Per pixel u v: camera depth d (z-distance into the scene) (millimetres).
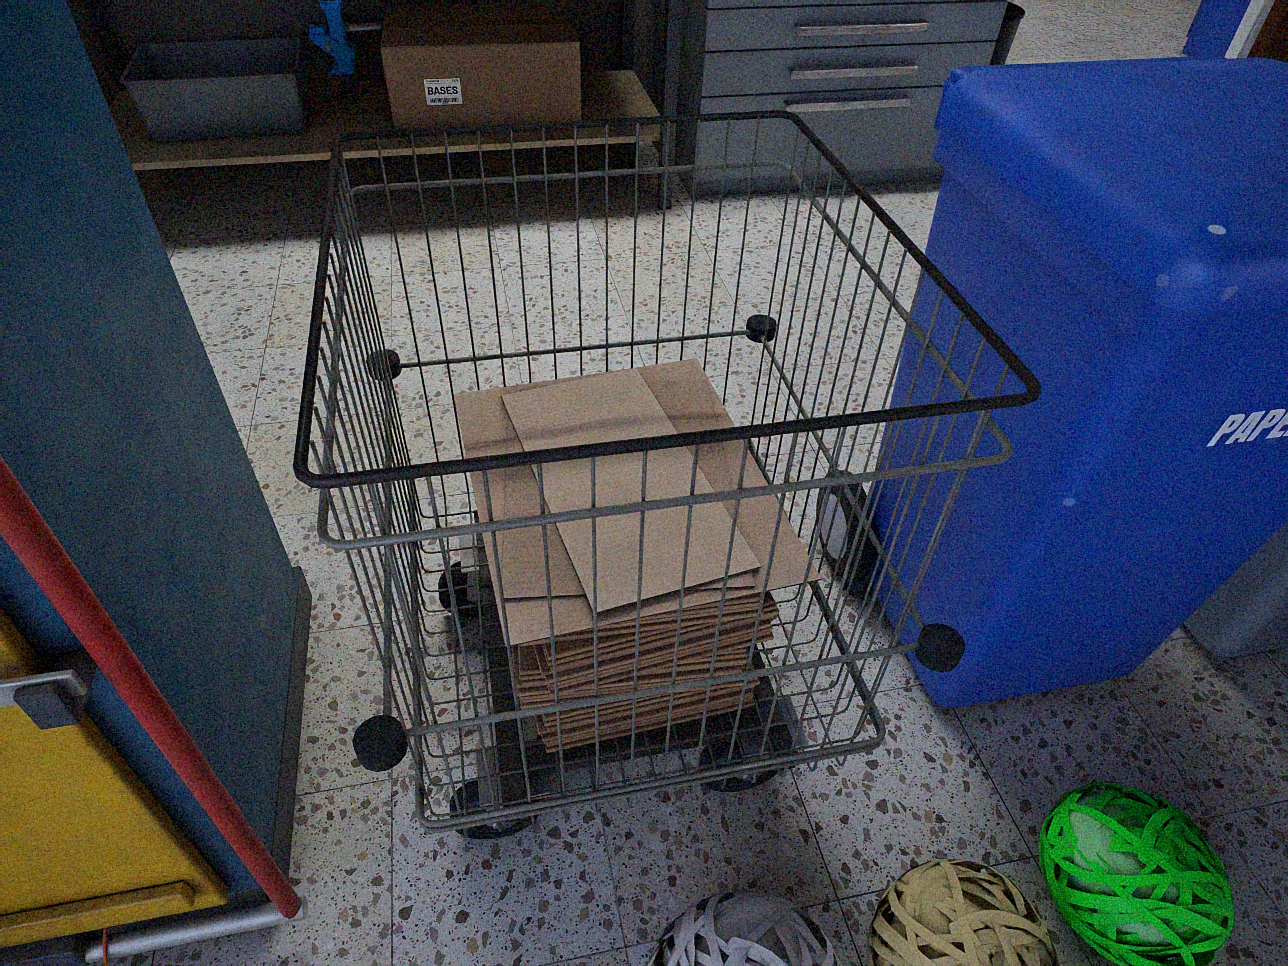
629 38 2857
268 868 969
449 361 1248
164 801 888
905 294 2320
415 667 1096
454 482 1733
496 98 2436
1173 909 1001
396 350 2062
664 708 1103
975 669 1253
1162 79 972
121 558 776
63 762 771
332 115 2553
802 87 2510
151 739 811
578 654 965
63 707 659
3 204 652
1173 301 739
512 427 1118
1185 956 1003
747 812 1246
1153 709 1392
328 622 1471
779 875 1181
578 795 978
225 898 1028
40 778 780
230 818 874
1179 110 901
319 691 1372
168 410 937
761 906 997
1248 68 1011
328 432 709
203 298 2205
